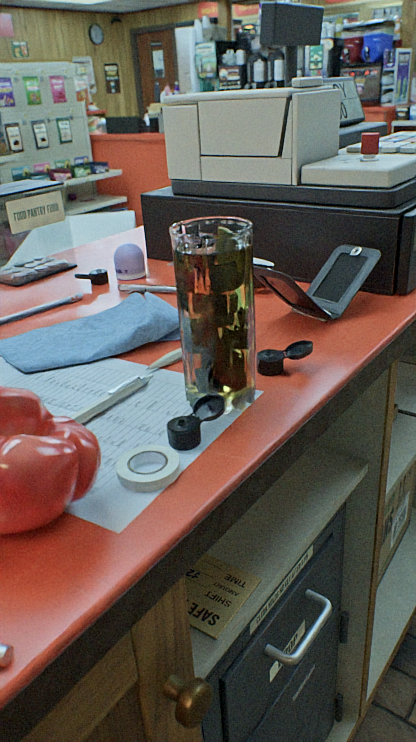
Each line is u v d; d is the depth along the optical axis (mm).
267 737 768
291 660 670
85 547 364
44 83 4166
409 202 738
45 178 3968
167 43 9703
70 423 395
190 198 866
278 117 742
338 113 812
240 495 425
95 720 360
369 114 5760
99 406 508
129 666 377
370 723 1172
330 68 5925
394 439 1085
